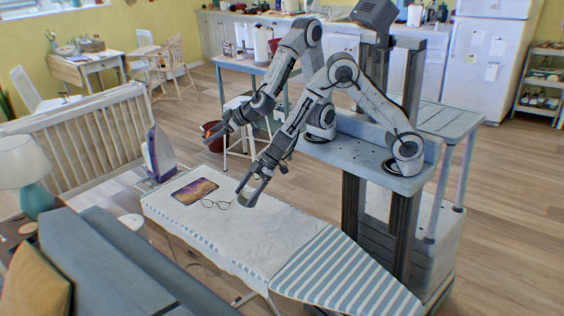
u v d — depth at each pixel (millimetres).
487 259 2366
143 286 1247
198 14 6265
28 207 1980
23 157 1838
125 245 1513
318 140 1463
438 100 4226
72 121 2693
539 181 3044
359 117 1460
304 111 1141
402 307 1066
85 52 4758
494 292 2151
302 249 1289
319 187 3159
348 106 4627
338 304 1090
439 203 1569
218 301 1247
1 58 4454
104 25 5234
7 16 4516
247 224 1420
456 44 3737
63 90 5072
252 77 4105
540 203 2806
